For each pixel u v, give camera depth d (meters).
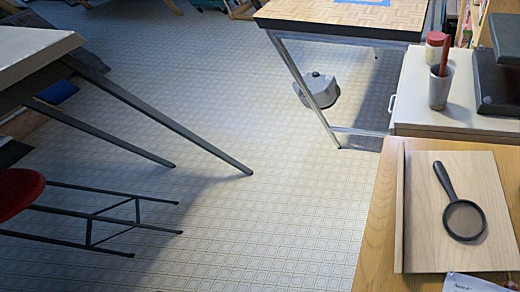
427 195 0.323
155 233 1.032
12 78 0.473
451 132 0.452
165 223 1.059
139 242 1.008
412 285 0.278
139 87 1.592
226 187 1.174
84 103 1.487
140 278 0.929
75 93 1.539
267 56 1.853
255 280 0.937
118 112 1.451
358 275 0.283
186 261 0.970
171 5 2.102
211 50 1.878
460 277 0.271
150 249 0.993
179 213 1.088
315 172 1.241
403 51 1.956
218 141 1.342
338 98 1.589
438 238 0.289
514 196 0.352
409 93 0.484
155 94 1.556
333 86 1.487
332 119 1.472
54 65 0.548
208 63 1.775
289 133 1.394
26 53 0.490
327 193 1.171
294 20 0.630
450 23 2.008
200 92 1.582
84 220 1.056
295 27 0.649
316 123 1.448
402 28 0.620
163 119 0.781
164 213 1.086
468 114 0.452
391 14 0.666
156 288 0.911
